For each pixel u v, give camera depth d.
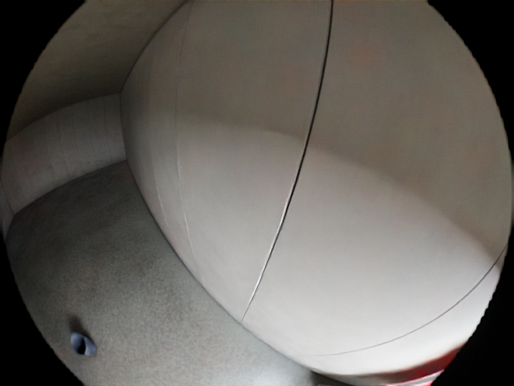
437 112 0.092
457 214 0.098
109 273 1.245
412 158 0.152
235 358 0.905
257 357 0.939
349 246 0.278
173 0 0.224
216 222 0.624
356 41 0.128
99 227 1.766
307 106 0.242
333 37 0.148
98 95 2.122
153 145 0.953
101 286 1.036
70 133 1.970
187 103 0.483
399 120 0.148
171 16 0.360
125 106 2.043
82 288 0.827
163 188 1.076
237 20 0.227
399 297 0.204
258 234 0.464
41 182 1.305
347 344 0.362
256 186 0.398
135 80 1.066
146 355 0.641
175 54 0.439
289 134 0.288
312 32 0.163
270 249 0.452
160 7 0.245
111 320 0.766
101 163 3.398
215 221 0.627
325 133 0.241
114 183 2.952
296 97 0.247
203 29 0.298
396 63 0.106
